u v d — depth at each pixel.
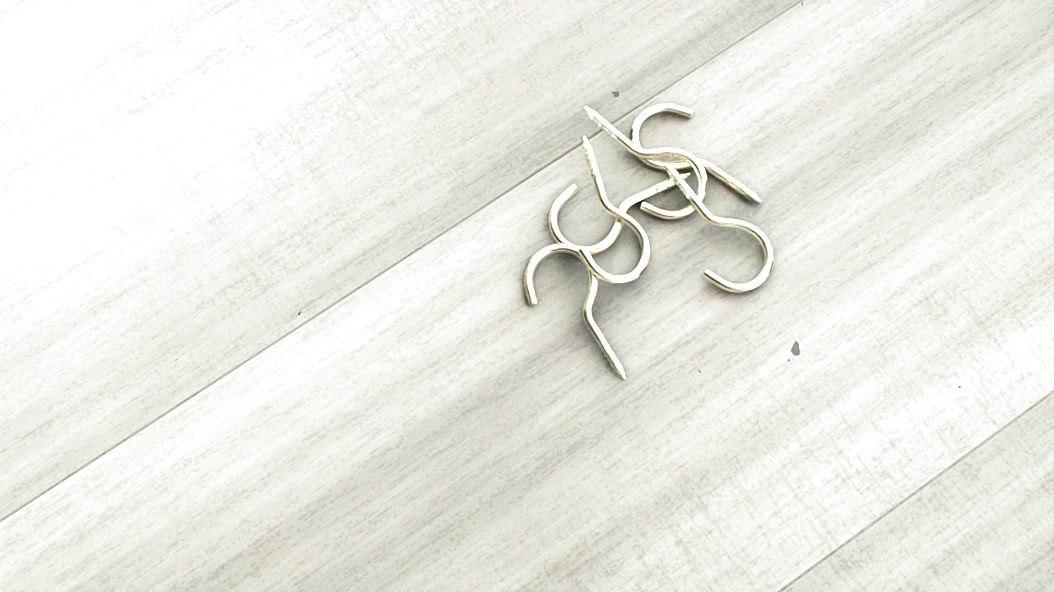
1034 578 0.491
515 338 0.518
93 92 0.548
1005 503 0.499
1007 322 0.518
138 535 0.499
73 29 0.556
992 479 0.501
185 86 0.549
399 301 0.522
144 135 0.543
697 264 0.525
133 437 0.509
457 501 0.501
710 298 0.522
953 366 0.513
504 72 0.549
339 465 0.505
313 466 0.505
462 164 0.538
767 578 0.492
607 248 0.528
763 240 0.523
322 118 0.544
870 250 0.526
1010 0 0.556
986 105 0.543
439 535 0.497
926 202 0.532
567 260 0.526
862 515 0.498
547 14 0.556
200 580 0.494
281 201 0.534
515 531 0.498
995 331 0.517
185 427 0.510
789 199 0.532
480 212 0.532
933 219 0.530
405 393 0.512
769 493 0.501
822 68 0.548
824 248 0.527
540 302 0.522
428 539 0.497
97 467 0.506
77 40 0.555
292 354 0.517
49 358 0.518
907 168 0.536
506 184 0.535
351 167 0.538
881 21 0.554
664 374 0.513
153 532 0.499
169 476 0.504
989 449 0.504
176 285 0.525
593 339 0.517
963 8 0.555
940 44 0.550
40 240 0.531
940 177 0.534
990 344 0.515
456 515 0.499
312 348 0.518
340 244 0.529
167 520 0.500
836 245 0.527
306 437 0.508
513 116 0.543
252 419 0.510
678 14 0.555
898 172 0.535
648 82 0.547
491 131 0.542
